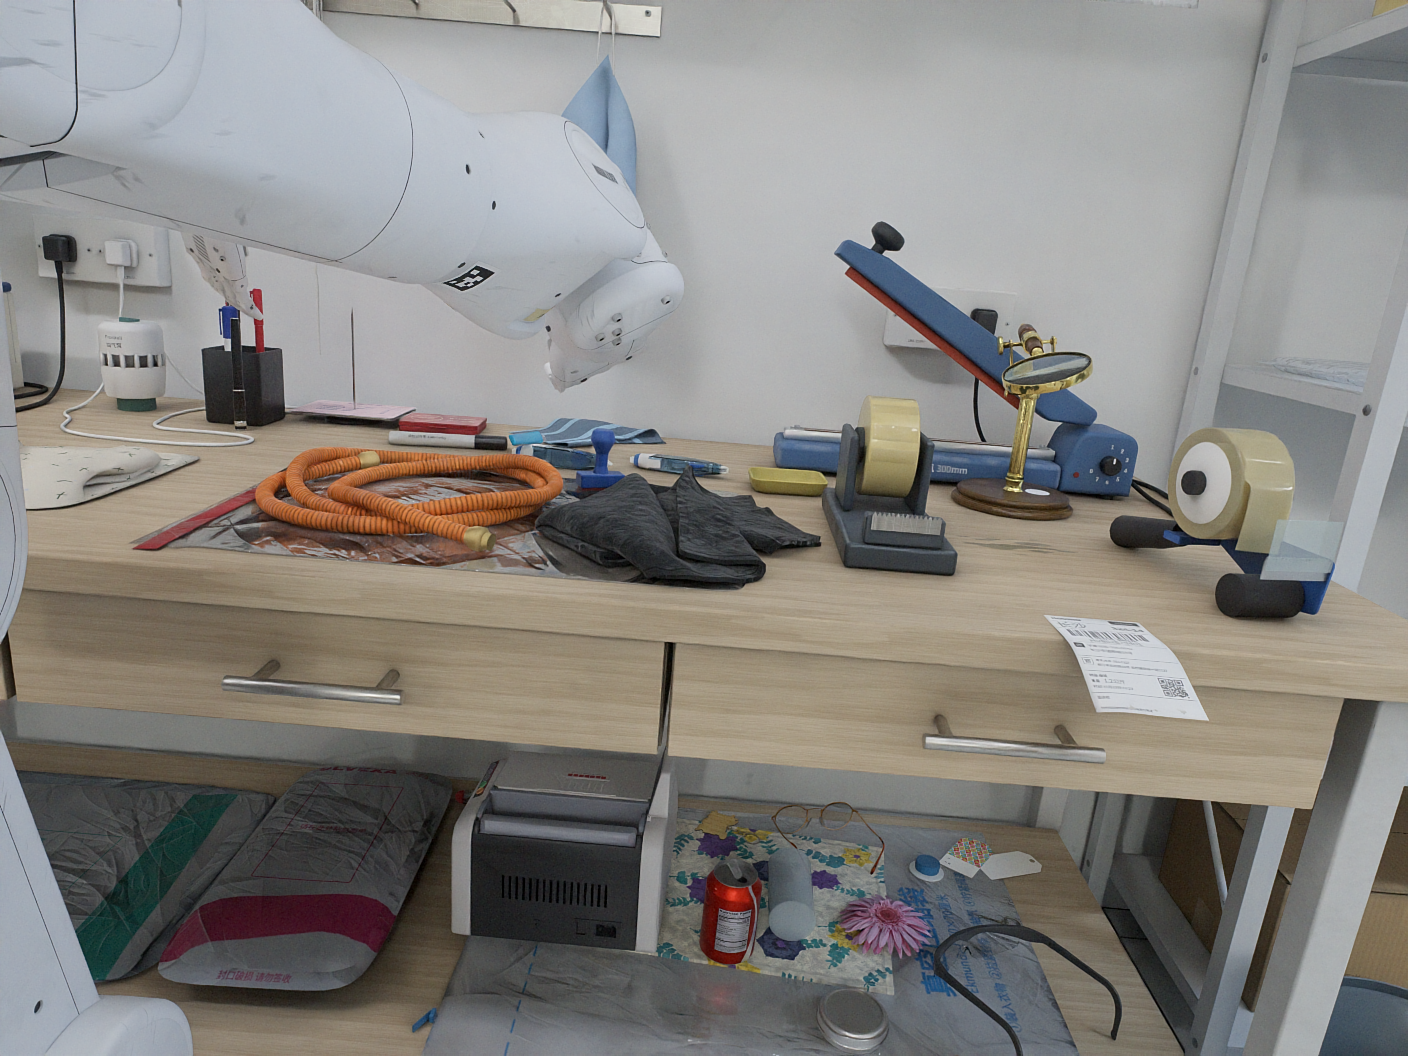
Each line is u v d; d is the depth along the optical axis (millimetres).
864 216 1306
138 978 1030
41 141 220
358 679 754
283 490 930
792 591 760
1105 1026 1072
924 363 1359
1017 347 1349
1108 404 1368
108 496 868
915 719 750
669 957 1120
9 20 203
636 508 811
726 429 1394
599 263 500
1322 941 805
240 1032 972
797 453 1183
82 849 1216
